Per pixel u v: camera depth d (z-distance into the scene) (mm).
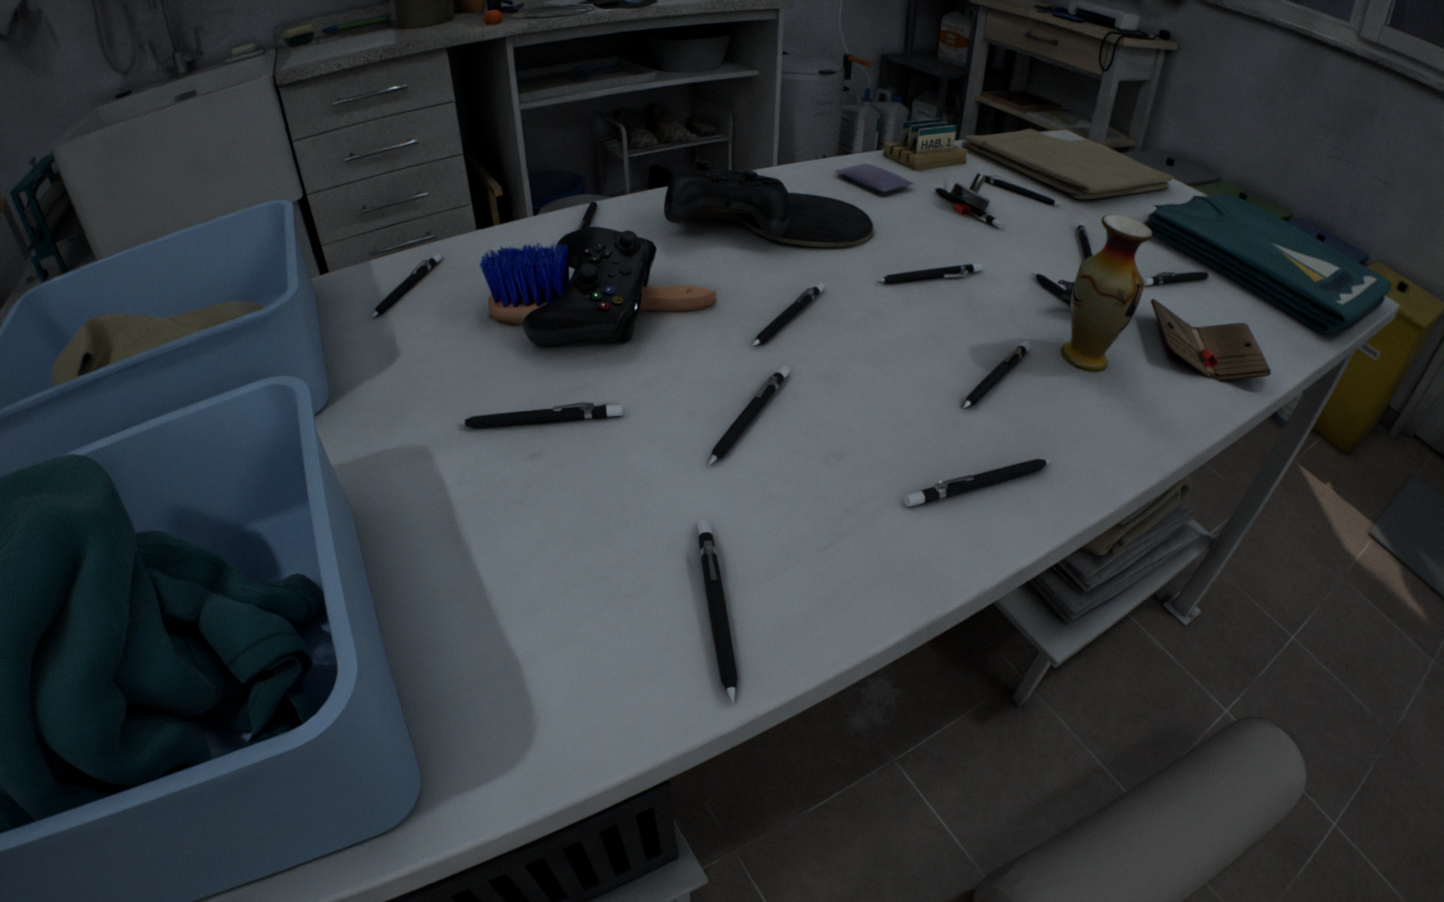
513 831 362
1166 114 2277
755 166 2501
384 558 501
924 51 3055
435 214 1940
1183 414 628
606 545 513
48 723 278
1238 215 958
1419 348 1621
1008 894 861
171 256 694
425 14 1764
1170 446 592
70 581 321
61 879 246
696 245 863
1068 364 684
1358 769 1081
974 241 890
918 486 556
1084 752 1184
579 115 2529
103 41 1555
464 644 449
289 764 280
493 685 427
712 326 725
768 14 2045
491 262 709
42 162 1536
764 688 428
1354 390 1710
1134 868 850
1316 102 1752
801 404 631
